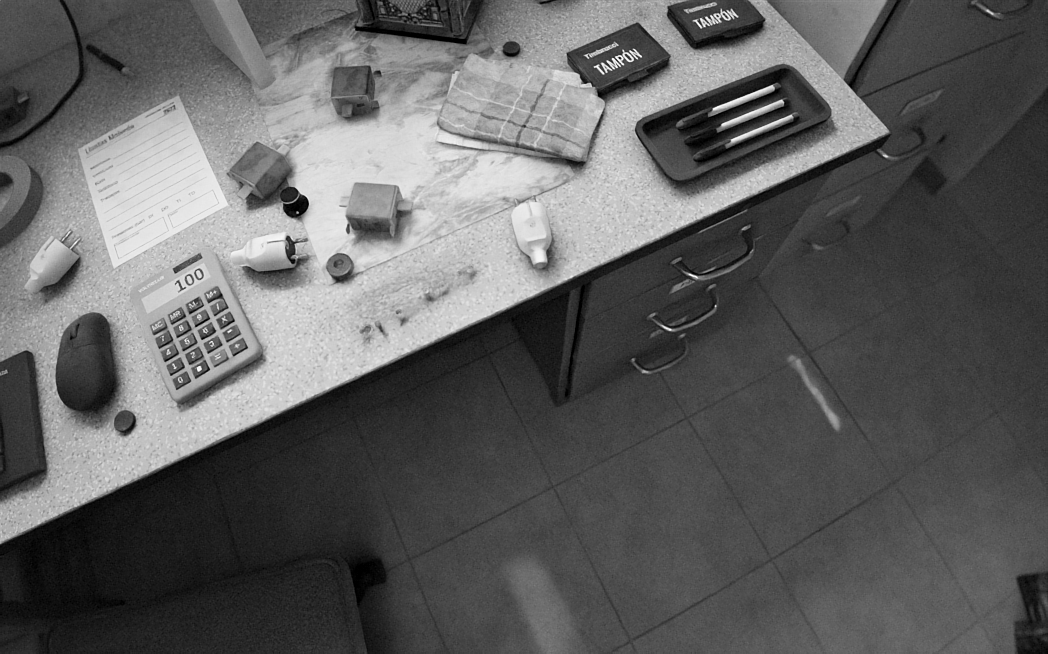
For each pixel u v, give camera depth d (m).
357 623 0.767
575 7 0.781
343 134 0.706
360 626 0.773
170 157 0.704
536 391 1.344
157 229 0.663
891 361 1.344
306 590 0.768
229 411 0.577
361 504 1.258
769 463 1.265
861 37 0.710
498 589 1.186
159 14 0.813
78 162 0.710
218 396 0.584
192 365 0.583
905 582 1.157
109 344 0.597
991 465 1.240
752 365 1.352
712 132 0.674
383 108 0.719
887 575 1.165
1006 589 1.137
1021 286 1.408
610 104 0.712
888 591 1.152
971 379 1.320
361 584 1.119
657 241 0.640
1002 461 1.242
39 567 1.213
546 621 1.160
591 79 0.707
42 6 0.749
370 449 1.304
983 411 1.289
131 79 0.763
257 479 1.284
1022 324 1.368
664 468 1.269
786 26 0.760
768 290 1.424
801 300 1.411
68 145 0.722
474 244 0.642
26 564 1.181
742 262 0.773
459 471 1.279
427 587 1.191
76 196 0.689
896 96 0.855
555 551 1.211
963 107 1.034
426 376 1.365
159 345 0.588
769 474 1.256
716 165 0.652
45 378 0.596
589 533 1.222
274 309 0.619
